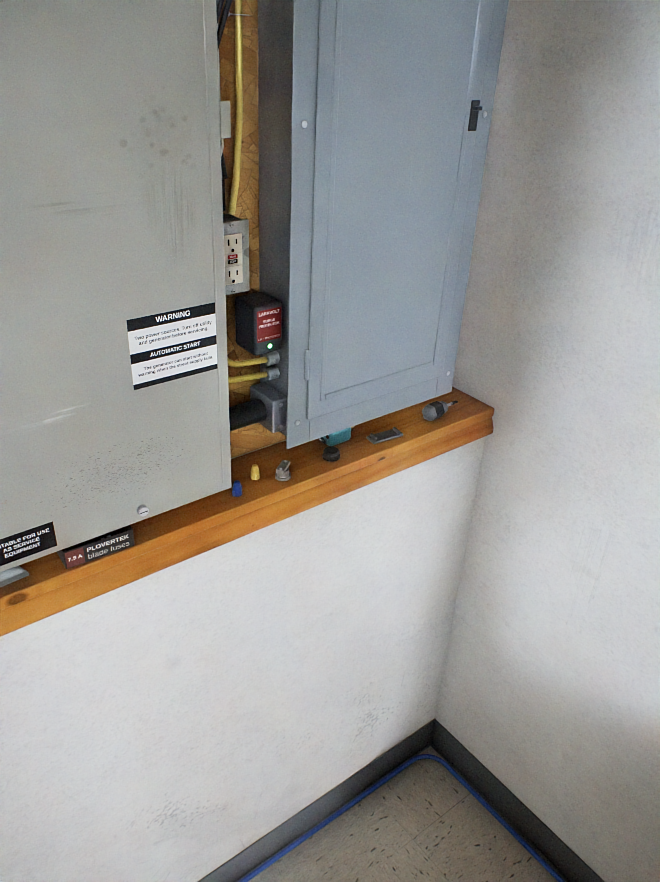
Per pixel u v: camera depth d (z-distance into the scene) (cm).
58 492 92.2
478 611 170.5
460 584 173.0
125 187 80.5
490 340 143.4
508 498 152.1
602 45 109.1
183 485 104.5
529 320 134.5
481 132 115.3
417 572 159.2
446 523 157.7
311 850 175.7
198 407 100.0
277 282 110.0
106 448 93.7
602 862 161.4
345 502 132.6
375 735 181.0
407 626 166.9
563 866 172.1
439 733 198.1
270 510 119.4
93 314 84.7
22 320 79.9
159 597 114.0
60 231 78.2
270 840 170.3
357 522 137.6
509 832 181.8
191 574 116.2
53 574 99.2
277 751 155.7
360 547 141.7
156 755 130.8
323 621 145.0
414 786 191.5
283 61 93.9
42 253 78.1
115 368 89.5
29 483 89.1
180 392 97.1
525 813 177.9
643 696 138.7
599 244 118.8
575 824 164.9
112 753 123.3
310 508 124.9
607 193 115.2
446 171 113.7
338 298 111.4
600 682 146.4
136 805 133.6
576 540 140.7
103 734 119.8
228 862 162.7
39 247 77.6
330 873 171.2
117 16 72.5
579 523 138.9
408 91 102.5
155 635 117.2
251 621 130.9
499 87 125.3
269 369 116.2
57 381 85.5
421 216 114.6
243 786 153.5
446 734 195.6
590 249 120.4
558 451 137.9
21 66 69.3
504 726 175.2
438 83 105.1
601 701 147.7
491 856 176.3
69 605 101.6
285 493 119.8
